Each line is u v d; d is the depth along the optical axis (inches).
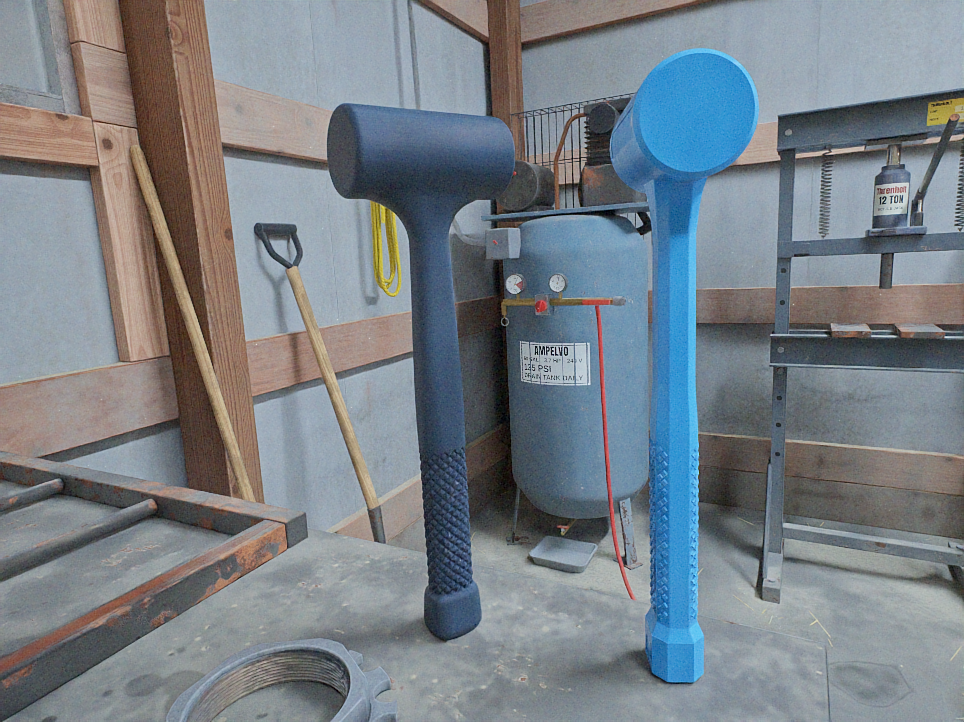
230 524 22.06
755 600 73.59
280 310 64.18
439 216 13.94
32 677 13.97
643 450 83.27
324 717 13.07
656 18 94.05
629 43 96.47
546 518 98.89
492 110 101.79
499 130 14.07
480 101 101.43
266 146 59.87
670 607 13.29
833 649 64.29
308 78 66.70
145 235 49.27
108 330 48.47
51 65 44.67
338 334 70.00
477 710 13.03
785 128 71.49
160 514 24.00
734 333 96.55
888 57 81.70
